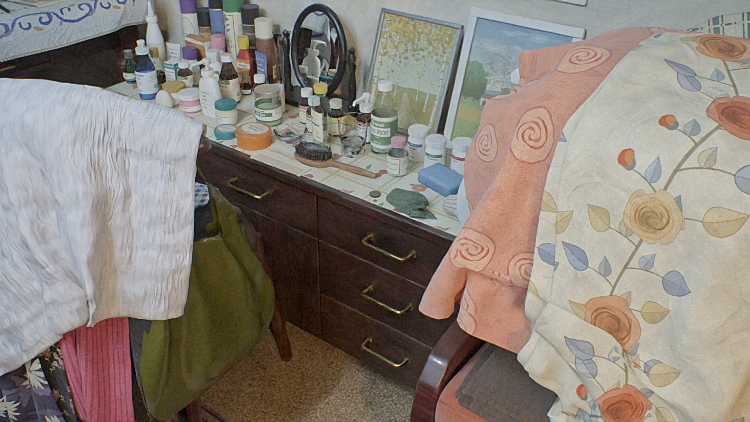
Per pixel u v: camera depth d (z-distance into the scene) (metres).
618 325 0.880
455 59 1.645
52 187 1.014
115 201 1.044
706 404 0.810
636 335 0.869
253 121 1.797
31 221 1.016
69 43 1.889
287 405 1.718
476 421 1.138
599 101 0.850
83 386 1.144
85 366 1.128
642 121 0.811
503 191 0.938
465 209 1.142
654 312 0.844
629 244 0.829
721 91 0.831
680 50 0.896
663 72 0.864
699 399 0.817
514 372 1.160
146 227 1.068
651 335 0.855
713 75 0.860
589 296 0.891
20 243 1.070
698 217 0.764
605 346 0.879
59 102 1.004
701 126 0.780
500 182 0.937
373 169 1.586
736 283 0.761
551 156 0.901
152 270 1.075
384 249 1.494
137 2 2.032
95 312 1.059
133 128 1.022
